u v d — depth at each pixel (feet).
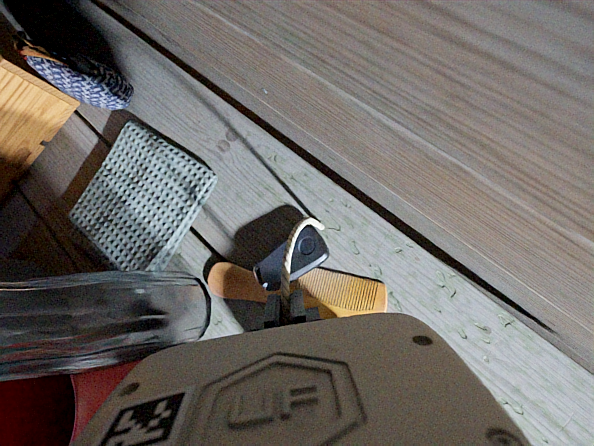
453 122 0.325
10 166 1.458
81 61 1.137
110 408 0.272
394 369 0.260
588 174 0.253
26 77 1.286
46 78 1.276
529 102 0.232
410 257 0.940
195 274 1.146
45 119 1.432
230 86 1.154
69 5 1.654
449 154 0.393
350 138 0.644
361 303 0.959
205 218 1.177
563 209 0.322
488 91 0.251
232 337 0.358
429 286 0.911
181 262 1.173
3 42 1.374
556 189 0.301
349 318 0.361
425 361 0.268
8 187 1.514
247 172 1.158
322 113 0.629
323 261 0.987
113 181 1.292
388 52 0.299
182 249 1.182
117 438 0.231
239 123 1.206
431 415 0.209
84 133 1.449
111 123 1.410
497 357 0.833
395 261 0.951
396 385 0.240
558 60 0.188
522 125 0.258
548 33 0.179
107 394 0.907
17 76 1.265
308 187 1.076
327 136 0.767
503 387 0.818
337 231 1.020
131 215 1.233
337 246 1.011
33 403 0.999
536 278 0.584
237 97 1.271
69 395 1.090
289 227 1.071
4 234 1.491
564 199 0.306
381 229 0.980
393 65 0.312
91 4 1.601
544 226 0.386
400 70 0.311
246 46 0.598
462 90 0.272
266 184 1.126
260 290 1.044
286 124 1.025
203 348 0.343
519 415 0.798
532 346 0.815
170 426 0.231
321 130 0.757
